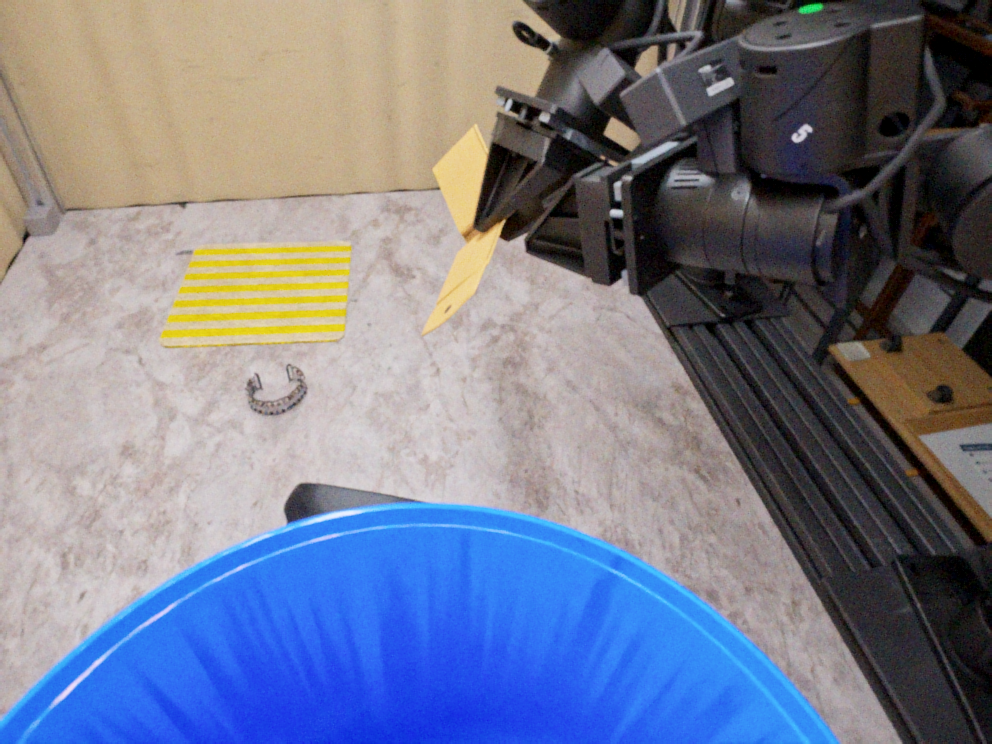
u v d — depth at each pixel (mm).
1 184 969
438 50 1028
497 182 508
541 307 945
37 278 942
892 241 311
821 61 252
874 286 2304
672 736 282
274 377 813
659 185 356
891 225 311
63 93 958
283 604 274
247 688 296
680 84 288
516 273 1006
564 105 460
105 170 1052
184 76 981
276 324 884
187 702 267
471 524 263
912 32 244
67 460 702
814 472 700
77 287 930
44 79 940
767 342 861
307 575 269
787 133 276
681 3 1011
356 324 897
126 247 1011
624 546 657
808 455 708
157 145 1047
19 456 703
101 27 910
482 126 1129
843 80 256
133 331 865
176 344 844
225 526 652
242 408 772
